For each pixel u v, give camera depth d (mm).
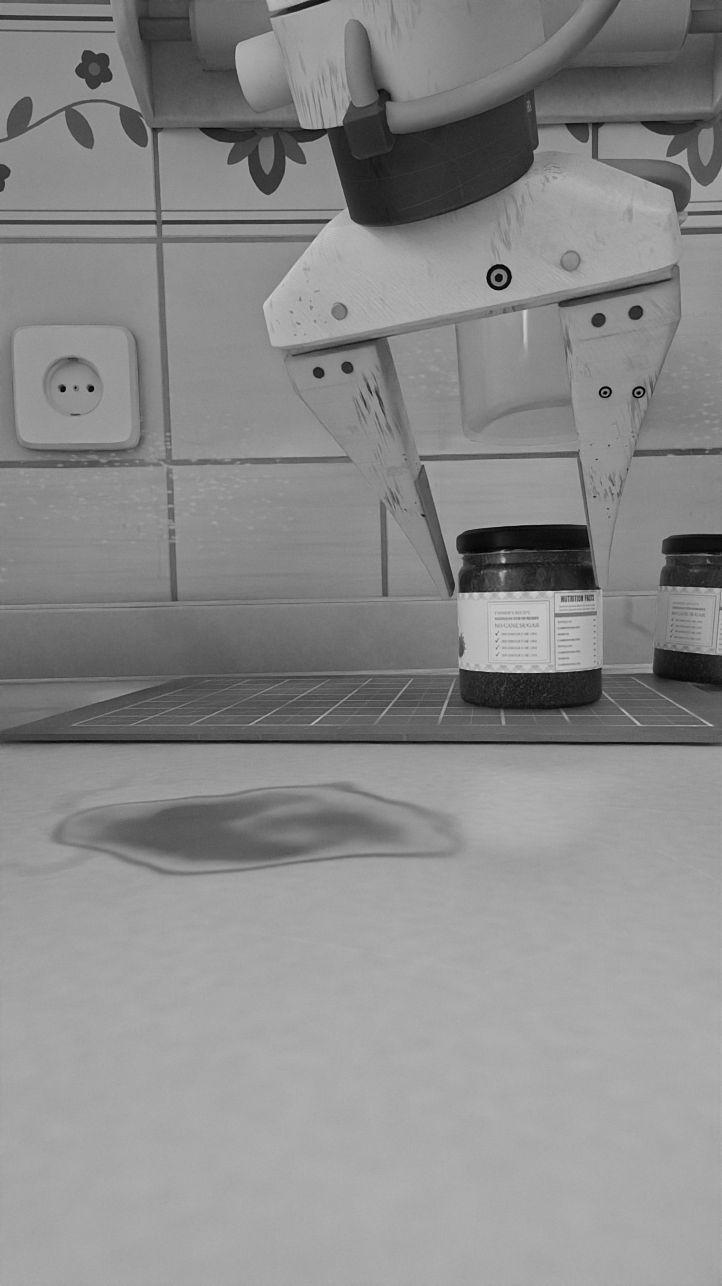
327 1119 93
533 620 364
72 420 585
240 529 605
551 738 309
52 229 590
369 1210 80
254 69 265
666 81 581
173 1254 75
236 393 599
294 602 603
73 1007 120
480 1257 74
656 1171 84
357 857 183
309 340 311
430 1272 73
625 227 262
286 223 593
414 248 281
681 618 461
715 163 598
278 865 176
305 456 602
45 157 587
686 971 127
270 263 595
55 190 589
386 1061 104
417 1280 72
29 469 599
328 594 609
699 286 603
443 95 225
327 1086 99
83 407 591
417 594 610
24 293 592
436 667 592
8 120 585
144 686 542
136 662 587
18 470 598
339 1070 102
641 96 581
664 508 611
